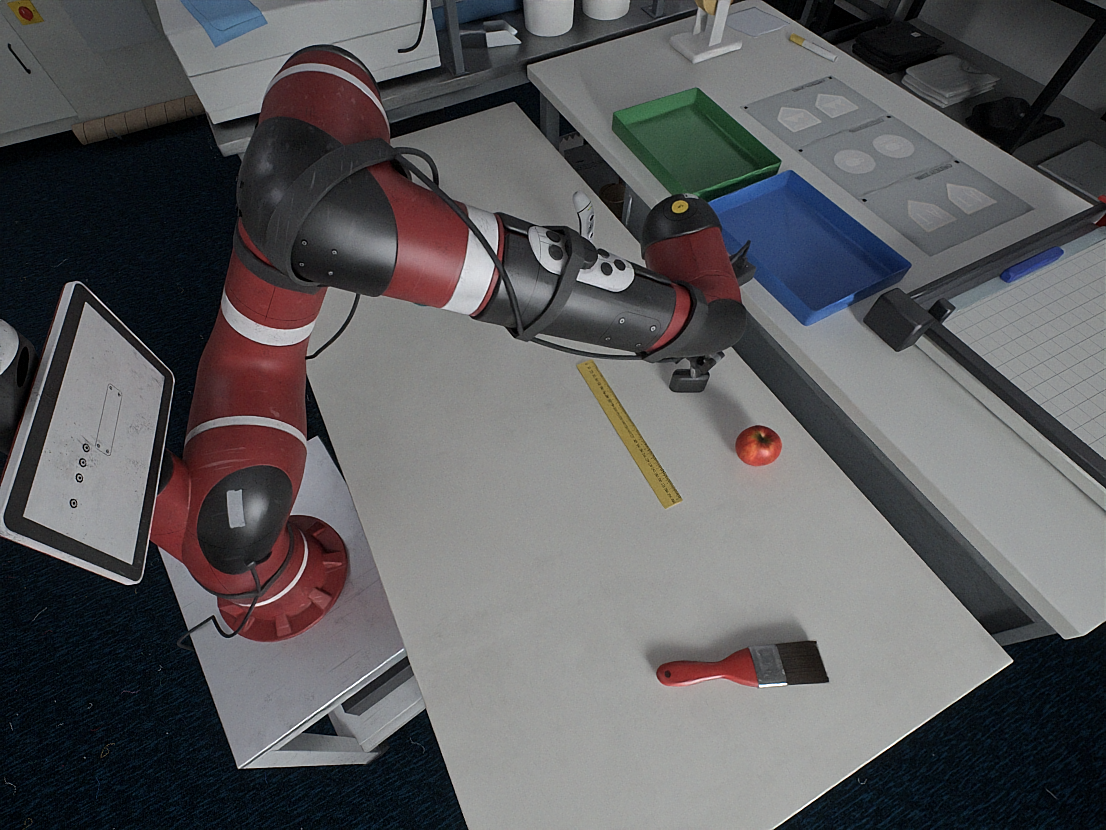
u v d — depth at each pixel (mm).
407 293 439
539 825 674
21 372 503
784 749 709
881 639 775
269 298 623
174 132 2863
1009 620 798
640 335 530
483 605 808
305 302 645
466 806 685
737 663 748
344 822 1348
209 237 2447
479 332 1077
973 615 852
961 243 1062
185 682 1517
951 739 1414
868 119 1277
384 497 900
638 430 956
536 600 810
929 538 867
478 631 790
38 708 1493
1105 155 2269
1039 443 812
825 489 892
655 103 1275
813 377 941
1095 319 913
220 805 1372
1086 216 1001
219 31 1152
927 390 892
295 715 833
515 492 900
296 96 421
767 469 913
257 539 654
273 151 379
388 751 1422
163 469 609
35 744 1450
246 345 677
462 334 1075
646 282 512
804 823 1331
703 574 825
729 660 751
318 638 888
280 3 1197
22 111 2573
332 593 915
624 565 835
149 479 584
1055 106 2477
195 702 1491
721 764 702
